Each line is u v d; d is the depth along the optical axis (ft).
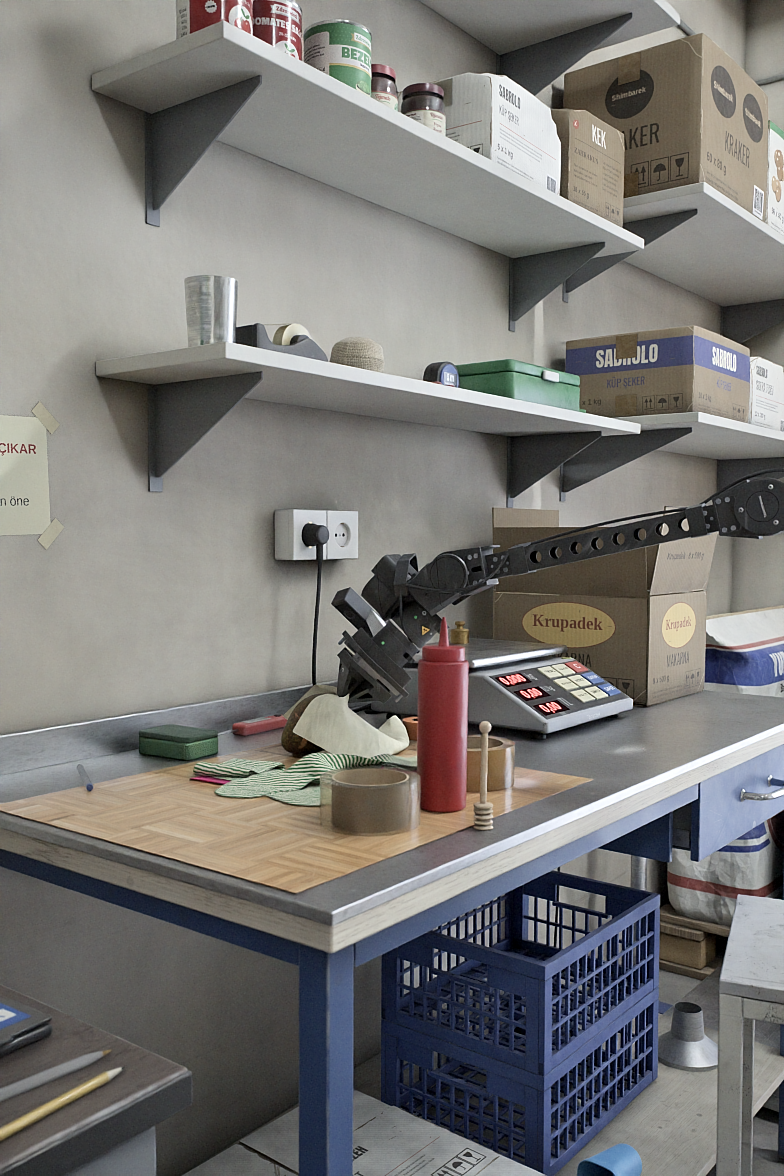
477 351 7.085
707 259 8.669
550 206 6.218
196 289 4.510
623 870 9.154
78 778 4.319
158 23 4.912
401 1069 5.817
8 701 4.427
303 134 5.123
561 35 6.864
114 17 4.722
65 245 4.563
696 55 7.051
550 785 4.204
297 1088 5.941
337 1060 2.995
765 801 5.809
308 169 5.608
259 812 3.776
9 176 4.346
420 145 5.258
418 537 6.642
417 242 6.520
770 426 8.670
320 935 2.827
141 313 4.892
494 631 6.761
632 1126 5.697
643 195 7.230
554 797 4.033
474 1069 6.193
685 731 5.418
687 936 9.214
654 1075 6.116
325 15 5.796
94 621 4.749
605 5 6.486
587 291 8.258
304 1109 3.025
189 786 4.163
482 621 7.257
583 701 5.485
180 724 5.106
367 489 6.228
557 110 6.562
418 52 6.457
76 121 4.586
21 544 4.448
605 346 7.544
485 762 3.577
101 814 3.744
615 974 5.702
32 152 4.425
